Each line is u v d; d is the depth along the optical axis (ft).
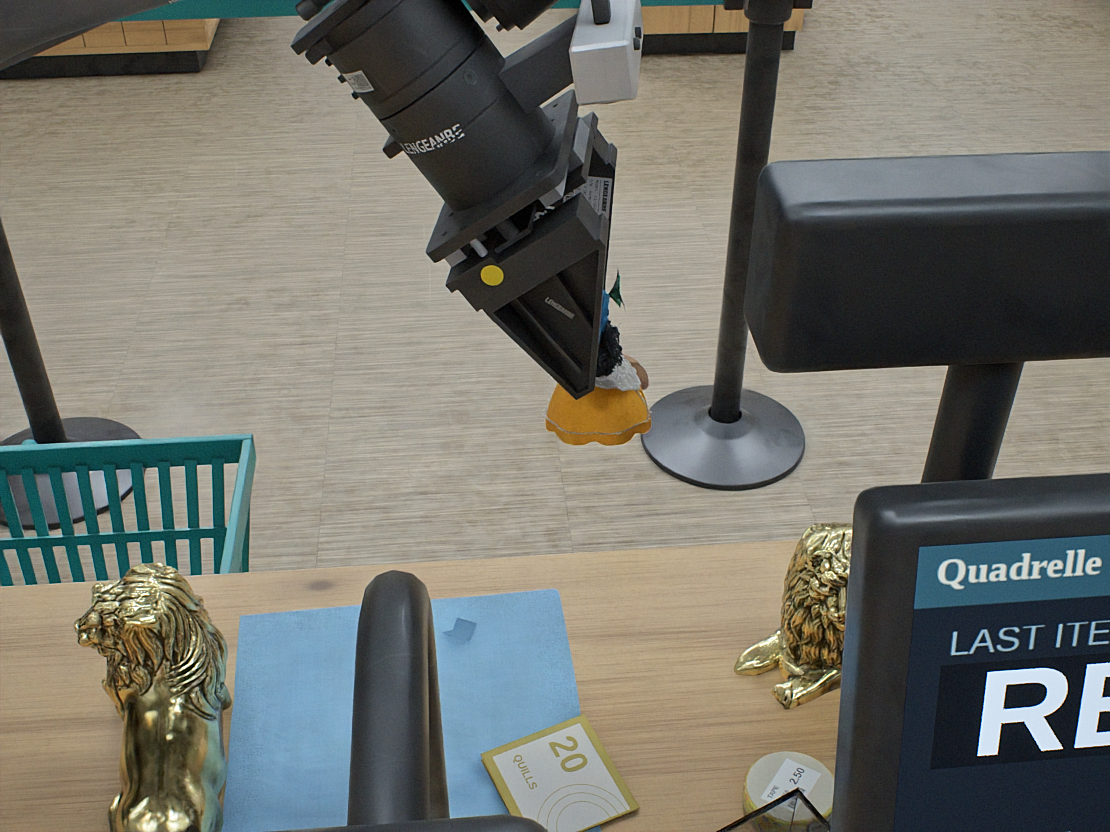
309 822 2.339
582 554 2.931
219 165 11.325
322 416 8.326
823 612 2.465
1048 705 1.324
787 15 6.383
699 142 11.784
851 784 1.361
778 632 2.697
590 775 2.414
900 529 1.238
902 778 1.342
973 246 1.399
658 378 8.705
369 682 1.161
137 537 3.874
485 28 14.169
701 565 2.905
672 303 9.491
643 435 8.119
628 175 11.215
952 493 1.272
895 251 1.393
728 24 13.230
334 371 8.742
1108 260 1.428
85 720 2.528
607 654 2.684
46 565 3.898
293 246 10.146
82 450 3.716
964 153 11.653
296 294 9.555
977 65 13.419
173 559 3.933
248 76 13.002
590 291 1.894
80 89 12.716
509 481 7.806
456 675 2.630
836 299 1.425
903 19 14.541
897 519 1.238
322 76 13.010
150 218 10.514
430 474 7.854
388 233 10.329
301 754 2.464
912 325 1.458
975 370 1.549
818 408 8.440
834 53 13.648
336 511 7.568
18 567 7.156
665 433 8.079
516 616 2.767
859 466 7.950
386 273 9.814
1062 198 1.389
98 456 3.736
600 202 2.020
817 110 12.408
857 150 11.678
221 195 10.855
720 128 12.041
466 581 2.857
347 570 2.882
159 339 9.049
